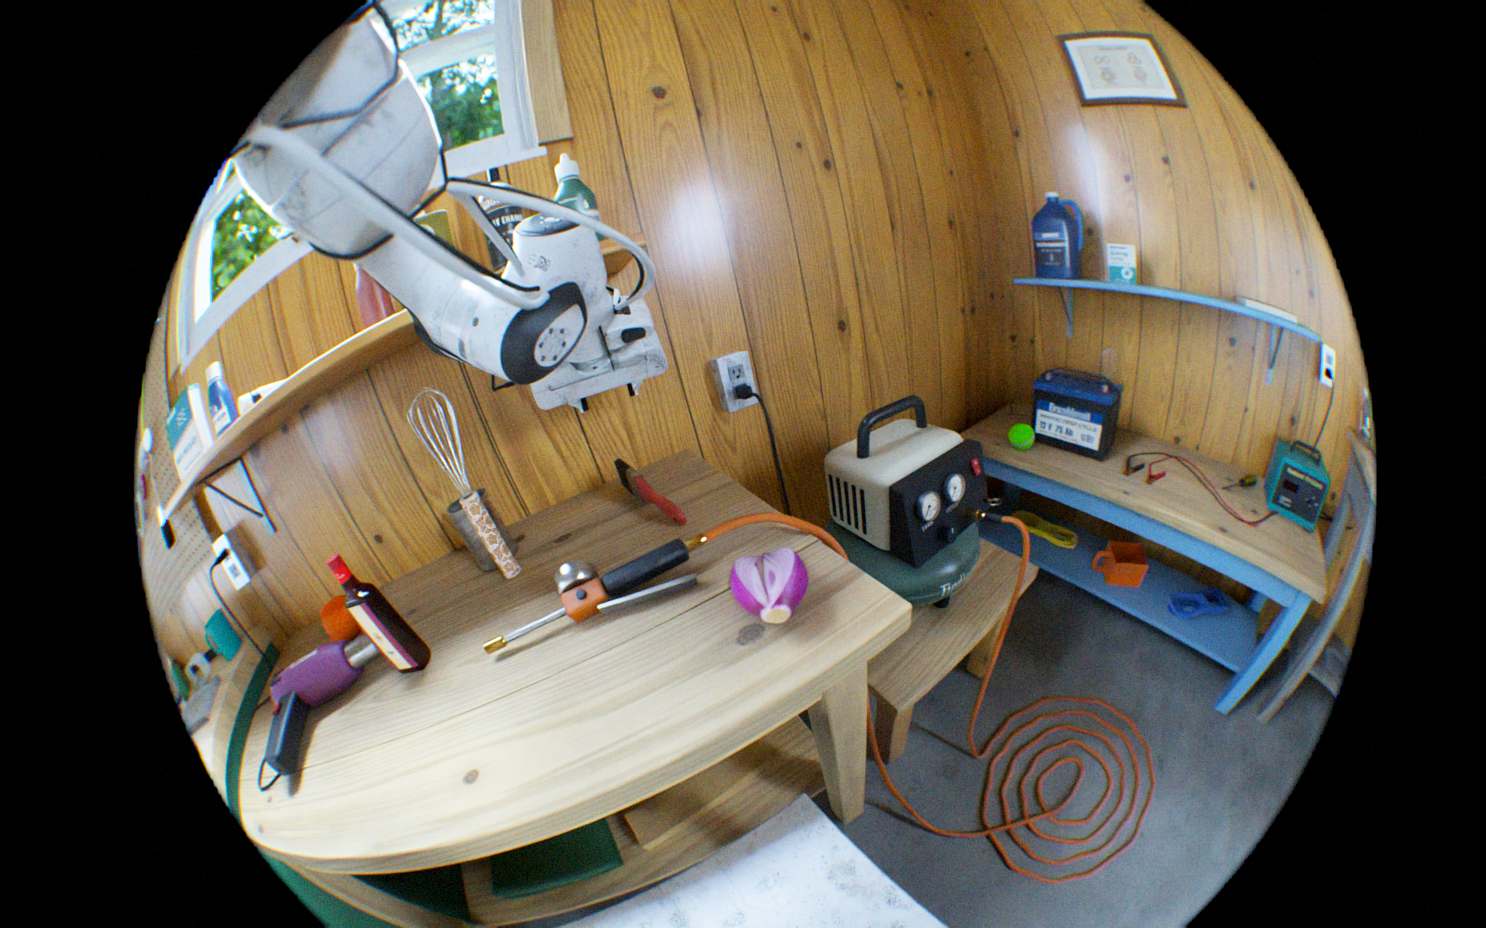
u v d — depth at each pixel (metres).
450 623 0.411
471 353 0.289
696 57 0.482
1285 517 0.379
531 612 0.412
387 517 0.515
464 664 0.341
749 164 0.636
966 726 0.849
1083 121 0.584
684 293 0.680
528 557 0.530
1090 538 1.132
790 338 0.828
